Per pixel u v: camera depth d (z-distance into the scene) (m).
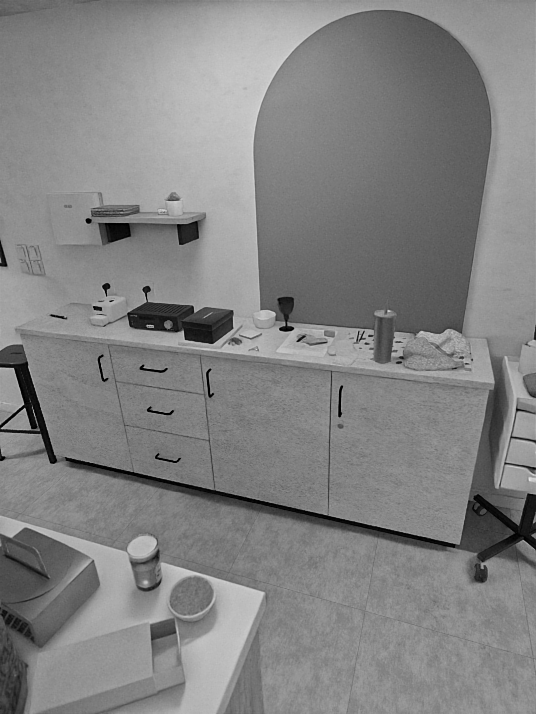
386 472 1.994
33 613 0.971
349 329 2.186
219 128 2.039
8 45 2.212
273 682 1.618
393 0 1.647
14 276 2.824
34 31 2.140
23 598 0.995
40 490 2.588
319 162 1.939
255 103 1.946
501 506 2.333
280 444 2.128
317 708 1.539
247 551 2.144
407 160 1.825
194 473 2.402
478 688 1.575
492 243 1.863
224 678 0.925
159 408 2.293
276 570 2.042
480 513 2.266
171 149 2.153
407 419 1.853
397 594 1.911
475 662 1.653
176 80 2.016
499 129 1.699
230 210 2.180
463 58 1.633
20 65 2.234
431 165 1.804
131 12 1.962
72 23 2.066
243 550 2.150
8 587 1.023
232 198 2.152
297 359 1.907
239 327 2.231
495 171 1.758
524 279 1.878
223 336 2.120
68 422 2.575
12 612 0.986
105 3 1.983
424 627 1.778
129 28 1.992
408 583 1.957
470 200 1.808
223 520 2.327
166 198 2.265
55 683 0.871
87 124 2.244
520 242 1.828
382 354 1.815
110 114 2.183
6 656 0.862
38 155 2.410
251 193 2.112
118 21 1.995
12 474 2.727
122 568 1.178
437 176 1.813
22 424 3.228
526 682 1.586
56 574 1.053
